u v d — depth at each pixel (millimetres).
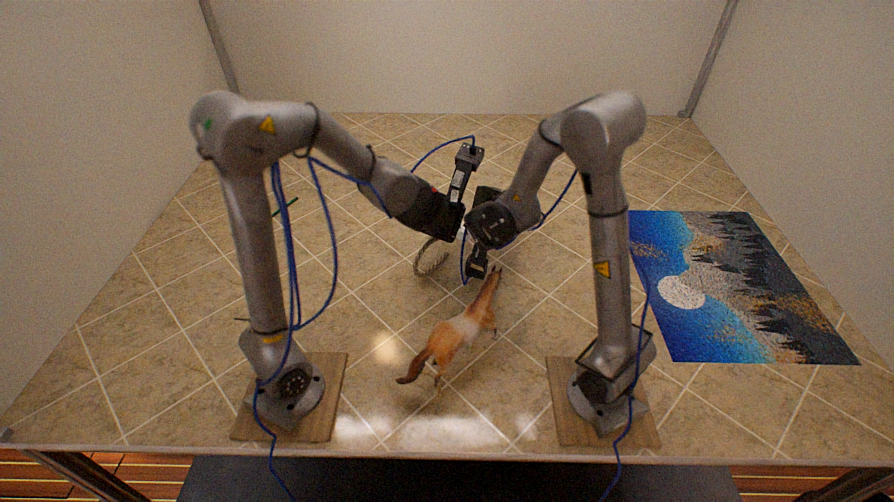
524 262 958
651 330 828
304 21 1274
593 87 1391
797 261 960
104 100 903
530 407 718
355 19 1267
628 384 619
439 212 717
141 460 1432
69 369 769
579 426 683
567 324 838
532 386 745
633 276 928
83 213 856
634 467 1197
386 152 1285
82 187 853
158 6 1062
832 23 896
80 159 848
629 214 1076
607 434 674
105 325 837
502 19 1259
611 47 1306
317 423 687
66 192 818
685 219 1062
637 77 1366
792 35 1003
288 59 1350
